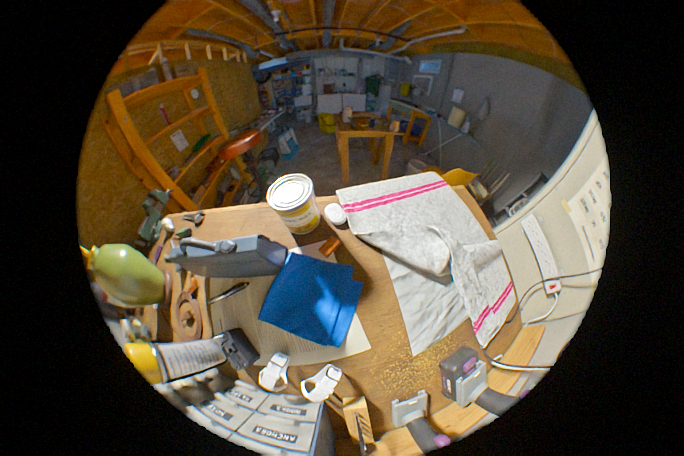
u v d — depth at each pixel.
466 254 0.180
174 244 0.179
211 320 0.099
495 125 0.725
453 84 1.082
